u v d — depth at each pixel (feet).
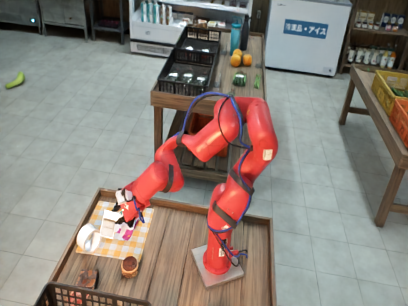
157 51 16.849
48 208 8.821
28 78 14.213
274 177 10.521
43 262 7.593
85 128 11.740
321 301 7.402
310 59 16.397
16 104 12.576
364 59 17.061
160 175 3.699
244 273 4.690
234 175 3.806
